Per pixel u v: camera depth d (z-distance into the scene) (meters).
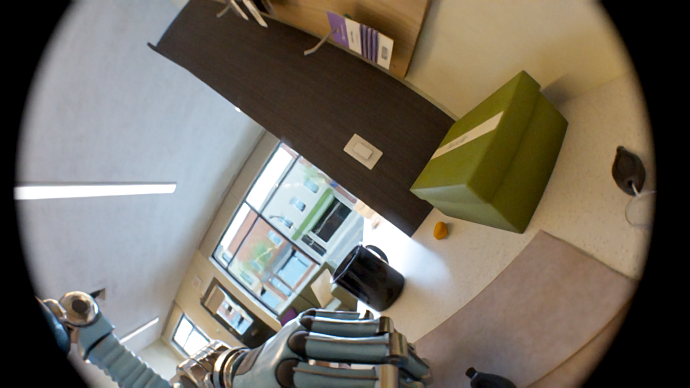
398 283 0.291
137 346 2.610
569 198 0.107
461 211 0.233
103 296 1.449
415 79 0.389
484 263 0.169
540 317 0.077
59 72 0.467
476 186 0.147
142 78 1.004
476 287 0.157
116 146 1.086
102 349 0.179
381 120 0.426
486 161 0.146
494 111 0.172
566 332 0.055
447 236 0.279
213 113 1.883
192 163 2.037
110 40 0.647
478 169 0.147
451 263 0.224
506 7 0.128
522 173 0.145
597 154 0.091
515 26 0.139
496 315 0.110
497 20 0.150
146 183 1.539
